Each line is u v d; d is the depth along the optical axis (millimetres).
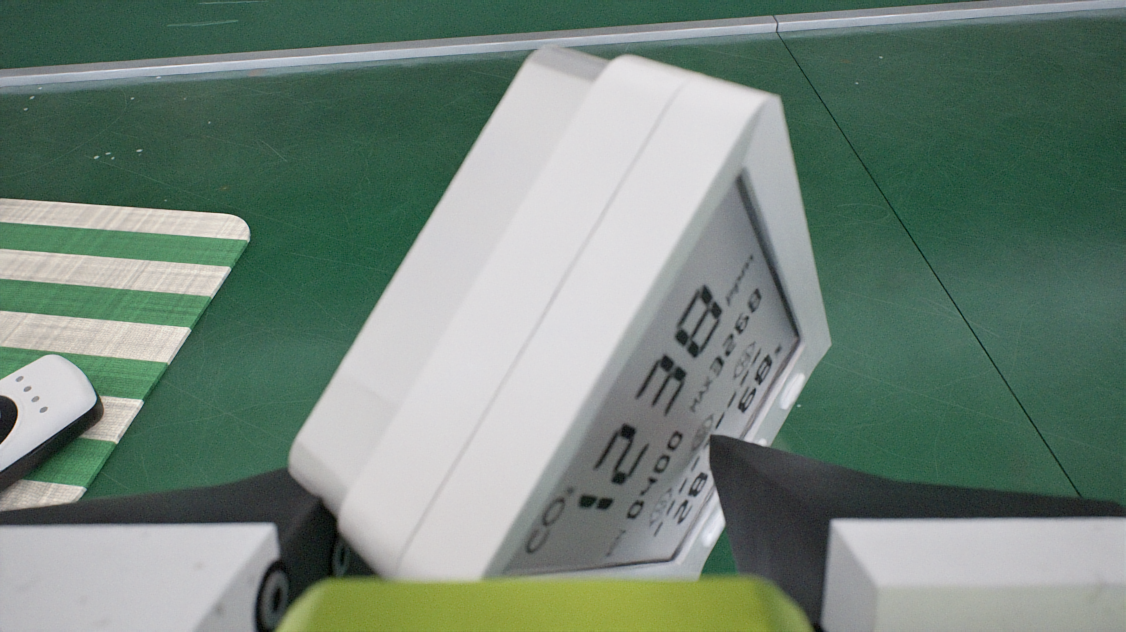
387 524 79
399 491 79
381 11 511
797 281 127
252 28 499
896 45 453
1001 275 308
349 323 300
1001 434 253
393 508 79
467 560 73
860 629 66
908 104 405
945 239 325
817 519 78
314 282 318
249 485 94
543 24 489
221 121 415
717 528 167
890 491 87
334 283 317
